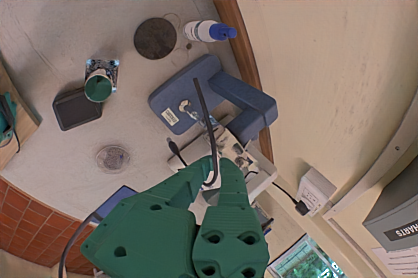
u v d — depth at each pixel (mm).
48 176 229
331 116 207
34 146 188
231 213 52
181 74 256
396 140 100
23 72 125
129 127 284
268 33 205
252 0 174
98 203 335
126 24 185
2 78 94
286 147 415
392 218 87
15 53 100
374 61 95
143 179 370
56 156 225
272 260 1709
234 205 68
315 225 447
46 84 161
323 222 438
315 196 324
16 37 88
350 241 314
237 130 194
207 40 199
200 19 234
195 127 365
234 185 82
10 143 142
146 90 263
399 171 117
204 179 111
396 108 95
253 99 209
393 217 85
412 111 68
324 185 309
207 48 273
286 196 554
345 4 81
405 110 83
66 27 137
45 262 1250
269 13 172
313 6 114
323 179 317
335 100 181
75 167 259
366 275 240
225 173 93
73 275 1701
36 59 131
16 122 140
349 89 148
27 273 835
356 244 297
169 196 76
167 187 84
